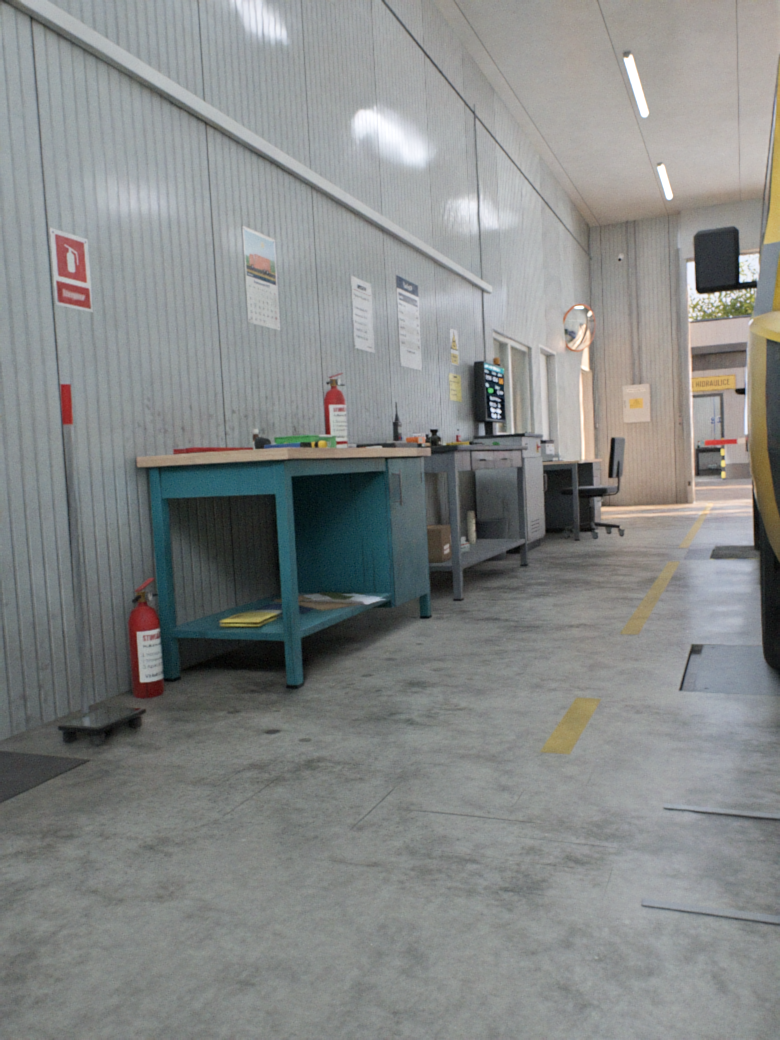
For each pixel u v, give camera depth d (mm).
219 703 2982
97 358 3115
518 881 1612
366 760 2324
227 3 3967
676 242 13017
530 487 7363
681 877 1596
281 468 3081
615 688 2916
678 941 1388
